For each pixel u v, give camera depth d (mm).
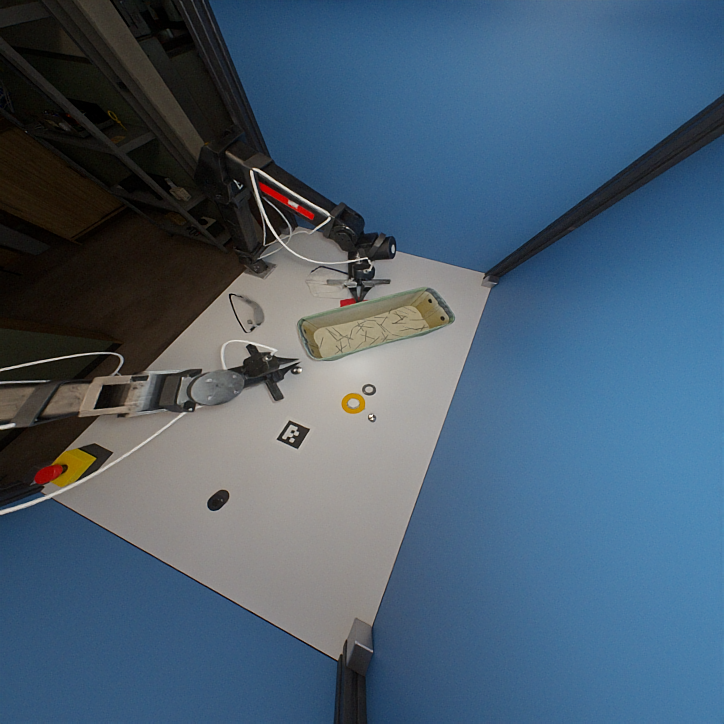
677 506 147
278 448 476
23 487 414
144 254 1710
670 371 186
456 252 638
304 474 455
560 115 299
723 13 201
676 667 120
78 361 1196
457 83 303
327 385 535
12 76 987
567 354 289
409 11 258
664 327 206
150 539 411
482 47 266
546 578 190
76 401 214
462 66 286
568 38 240
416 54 289
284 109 413
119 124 1004
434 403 515
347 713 279
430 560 321
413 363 558
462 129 351
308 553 401
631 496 169
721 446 143
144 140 975
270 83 379
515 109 308
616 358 231
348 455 469
